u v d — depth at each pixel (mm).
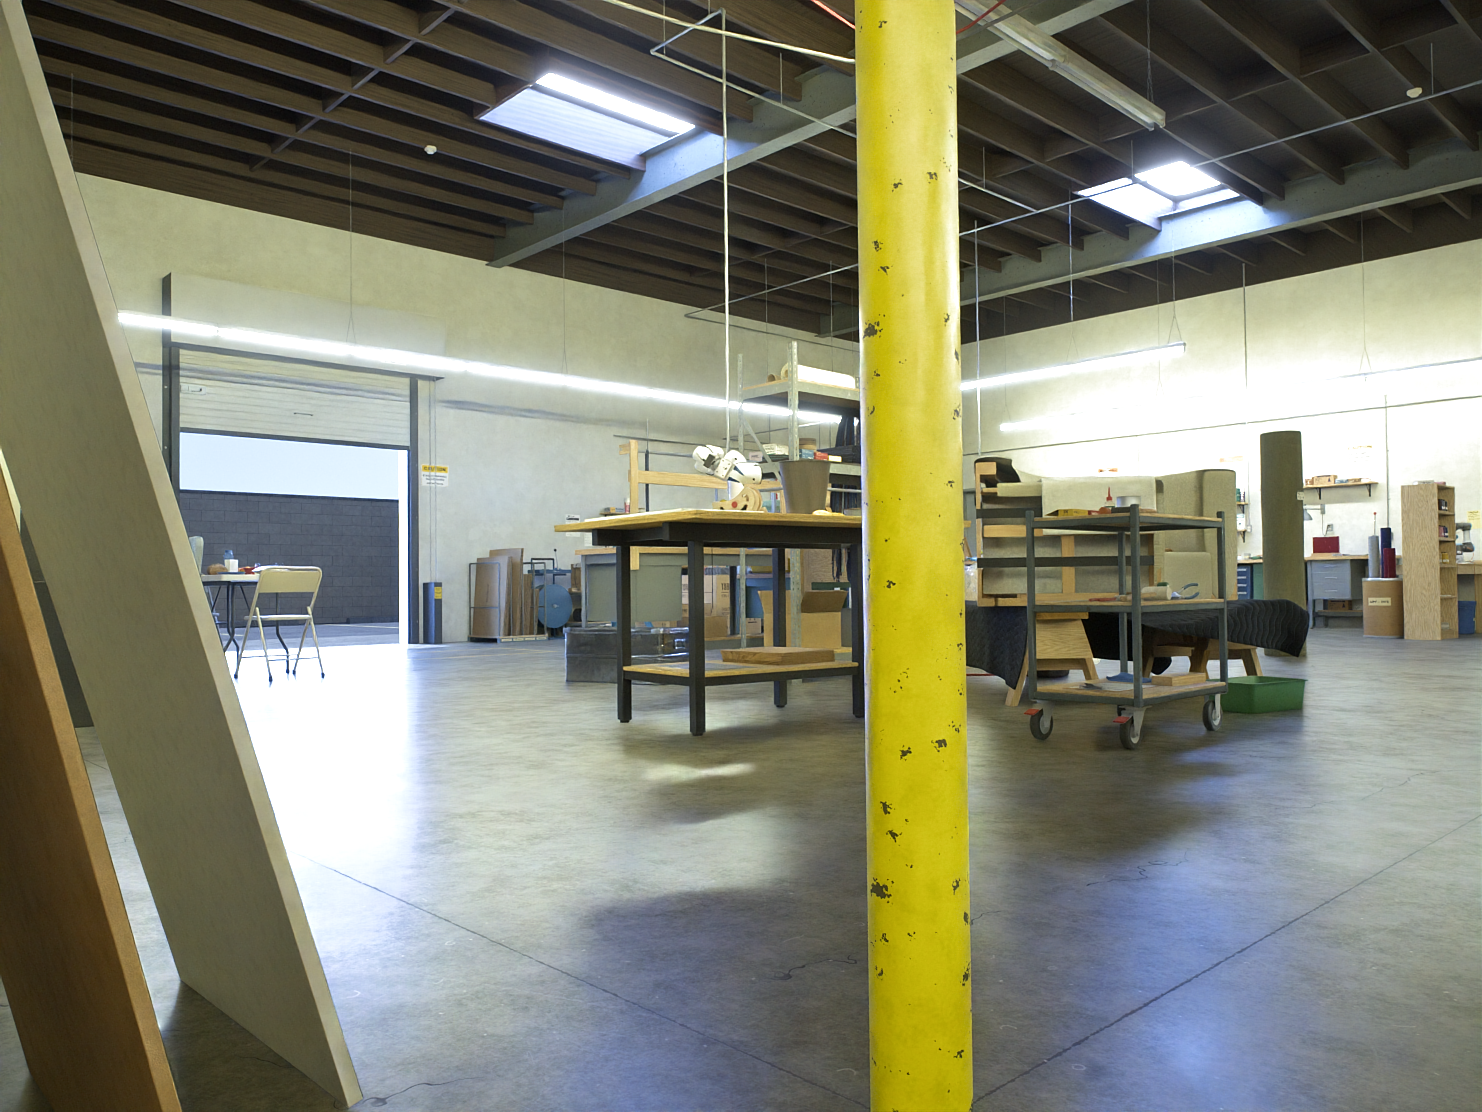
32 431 1438
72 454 1339
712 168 10271
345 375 11993
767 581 9014
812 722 4894
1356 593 13428
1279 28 8914
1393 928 1917
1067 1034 1484
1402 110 10502
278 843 1246
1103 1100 1294
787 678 4791
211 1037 1507
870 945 1220
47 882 919
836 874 2318
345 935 1946
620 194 11425
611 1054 1437
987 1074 1366
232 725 1214
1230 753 3879
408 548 12490
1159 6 8551
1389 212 12714
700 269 14895
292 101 9542
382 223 12325
